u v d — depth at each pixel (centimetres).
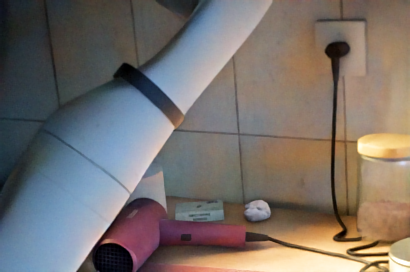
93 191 72.8
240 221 154.1
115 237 130.2
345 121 146.8
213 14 73.0
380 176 147.0
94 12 165.1
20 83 180.5
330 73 143.9
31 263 72.2
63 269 74.0
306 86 148.2
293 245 140.3
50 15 170.6
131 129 73.0
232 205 162.2
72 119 72.9
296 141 152.8
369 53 140.7
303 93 149.0
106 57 167.2
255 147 157.4
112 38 165.0
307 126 150.7
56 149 72.5
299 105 150.1
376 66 140.8
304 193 155.5
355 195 150.6
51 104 178.2
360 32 139.0
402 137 138.2
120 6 161.7
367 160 147.2
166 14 157.3
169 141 166.5
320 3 142.0
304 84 148.3
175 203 166.0
